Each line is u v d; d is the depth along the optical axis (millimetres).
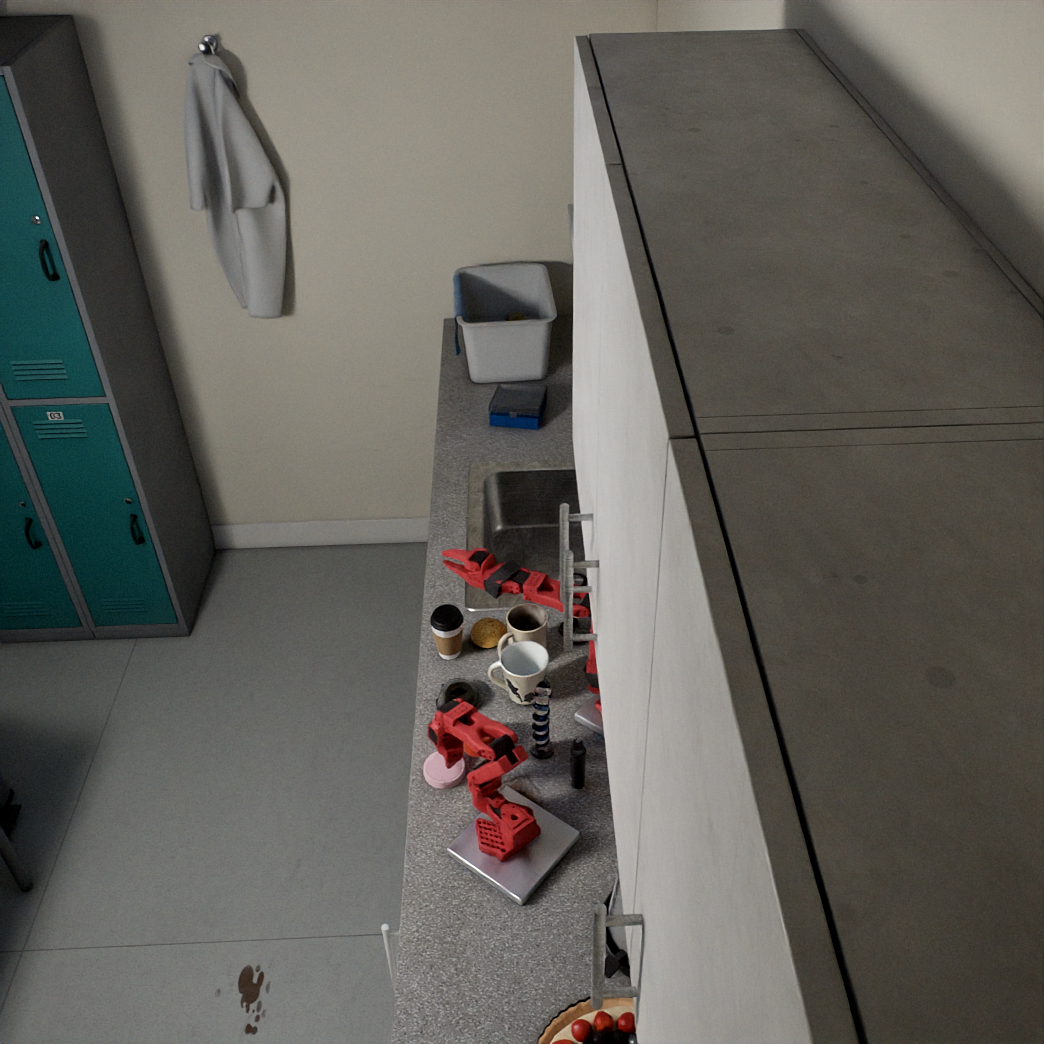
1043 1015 377
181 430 3455
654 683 785
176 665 3371
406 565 3739
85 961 2595
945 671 507
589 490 1430
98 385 2858
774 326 775
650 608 793
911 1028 374
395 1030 1550
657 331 776
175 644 3445
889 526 593
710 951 577
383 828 2886
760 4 1653
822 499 613
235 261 3138
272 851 2833
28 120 2426
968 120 924
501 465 2652
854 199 960
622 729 1061
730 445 656
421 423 3533
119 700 3258
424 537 3825
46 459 3001
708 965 585
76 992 2534
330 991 2530
